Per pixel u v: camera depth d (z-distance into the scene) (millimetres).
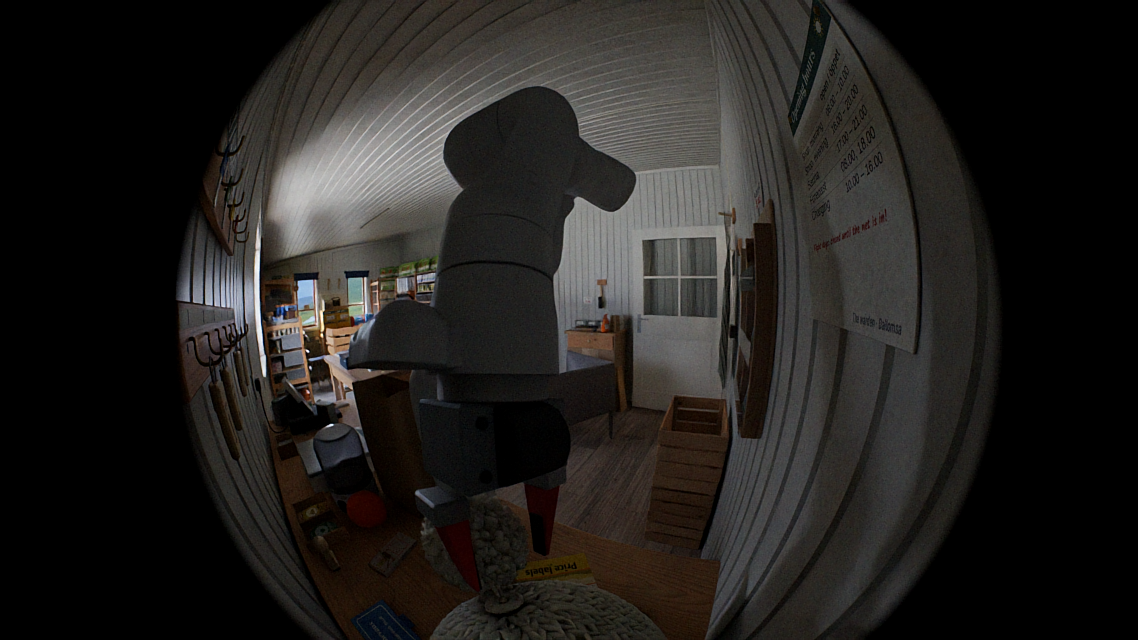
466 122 154
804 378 279
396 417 391
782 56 170
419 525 386
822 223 205
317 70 334
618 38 683
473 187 135
